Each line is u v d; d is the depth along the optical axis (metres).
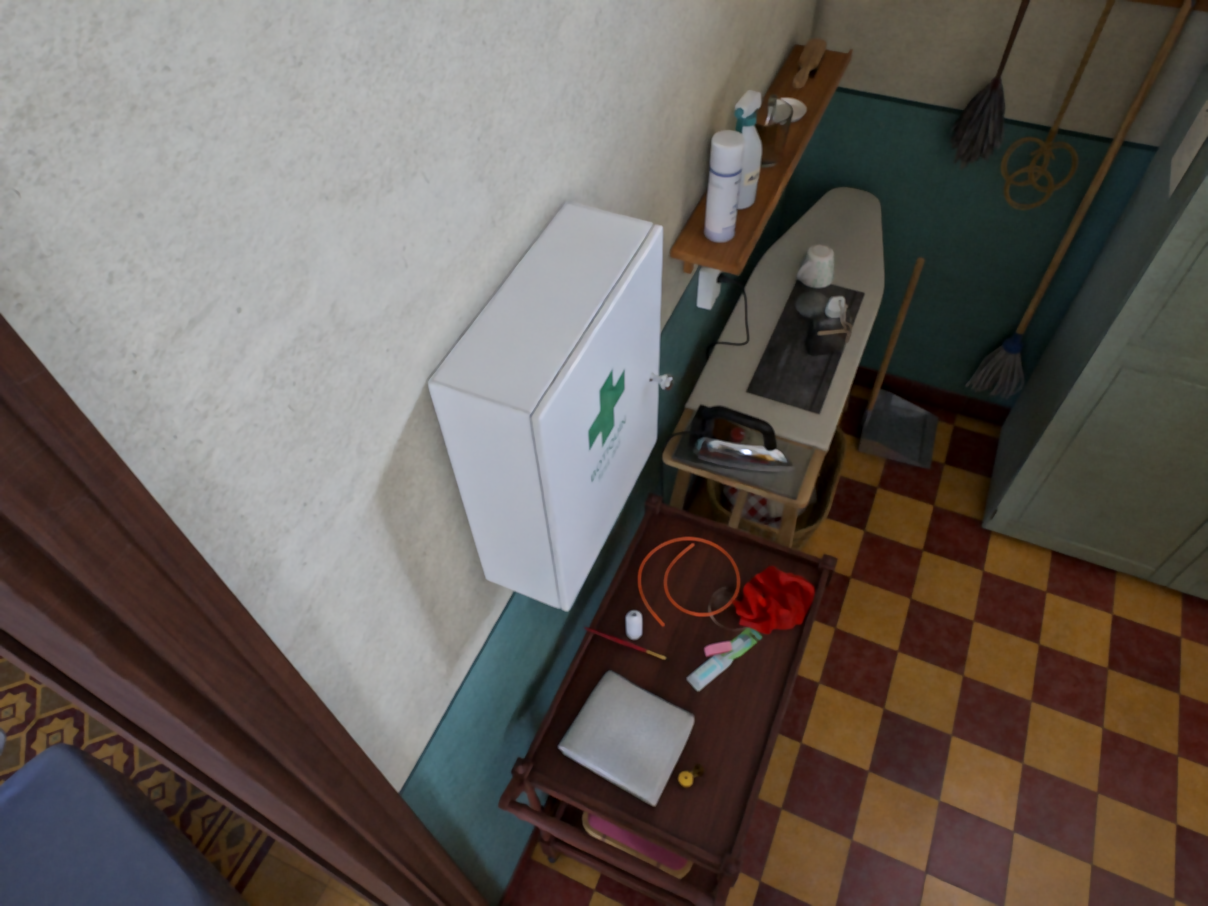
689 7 1.339
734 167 1.546
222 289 0.608
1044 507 2.608
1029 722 2.421
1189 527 2.433
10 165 0.445
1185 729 2.398
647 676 1.736
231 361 0.639
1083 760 2.352
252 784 0.883
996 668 2.522
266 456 0.712
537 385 0.917
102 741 2.458
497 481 1.031
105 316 0.526
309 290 0.697
